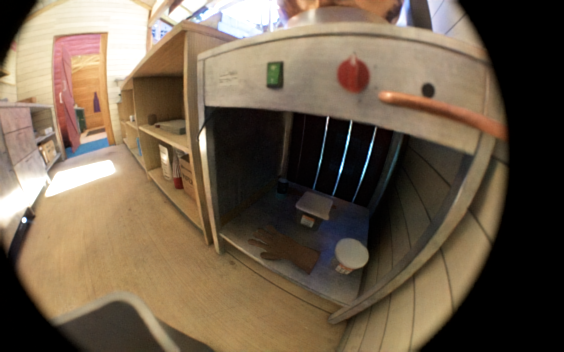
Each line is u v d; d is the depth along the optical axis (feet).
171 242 2.021
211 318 1.049
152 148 3.555
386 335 0.295
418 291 0.342
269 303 1.248
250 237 1.694
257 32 1.896
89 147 6.433
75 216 1.930
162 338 0.209
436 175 0.663
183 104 3.601
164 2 4.215
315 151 2.600
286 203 2.322
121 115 6.517
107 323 0.219
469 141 0.208
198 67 1.093
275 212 2.128
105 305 0.239
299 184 2.997
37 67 2.133
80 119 10.563
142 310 0.278
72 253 1.205
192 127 1.411
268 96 0.798
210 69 1.025
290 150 2.931
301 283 1.101
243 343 0.798
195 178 1.592
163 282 1.374
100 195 2.784
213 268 1.695
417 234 0.682
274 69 0.707
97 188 3.024
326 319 0.955
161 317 0.938
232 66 0.891
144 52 6.427
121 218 2.280
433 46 0.224
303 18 0.818
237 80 0.898
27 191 1.282
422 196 0.808
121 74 5.918
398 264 0.527
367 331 0.483
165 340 0.205
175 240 2.072
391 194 1.638
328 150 2.436
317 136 2.502
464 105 0.199
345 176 2.336
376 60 0.413
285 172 2.937
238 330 0.939
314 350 0.643
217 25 1.362
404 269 0.448
